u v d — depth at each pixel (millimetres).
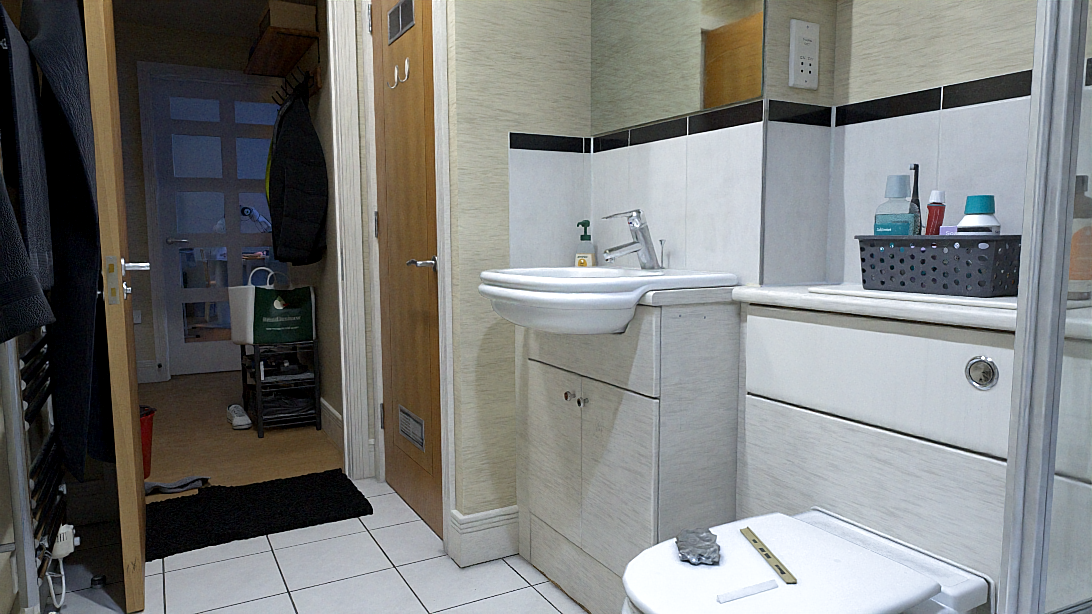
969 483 1176
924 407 1238
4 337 1140
